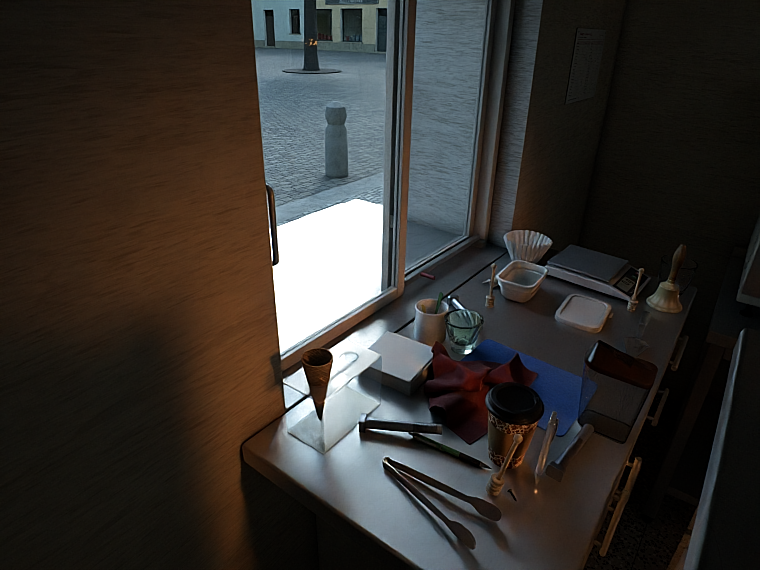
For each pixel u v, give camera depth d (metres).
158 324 0.610
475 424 0.838
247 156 0.643
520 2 1.231
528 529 0.663
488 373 0.912
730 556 0.161
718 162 1.753
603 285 1.242
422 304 1.005
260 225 0.695
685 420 1.498
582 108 1.682
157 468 0.673
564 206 1.841
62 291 0.505
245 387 0.766
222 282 0.671
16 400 0.498
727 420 0.222
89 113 0.476
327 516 0.702
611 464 0.765
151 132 0.532
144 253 0.567
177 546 0.747
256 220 0.687
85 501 0.596
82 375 0.549
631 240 2.038
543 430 0.830
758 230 1.397
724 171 1.752
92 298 0.533
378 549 0.650
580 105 1.655
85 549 0.615
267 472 0.768
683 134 1.790
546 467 0.759
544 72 1.332
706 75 1.683
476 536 0.653
